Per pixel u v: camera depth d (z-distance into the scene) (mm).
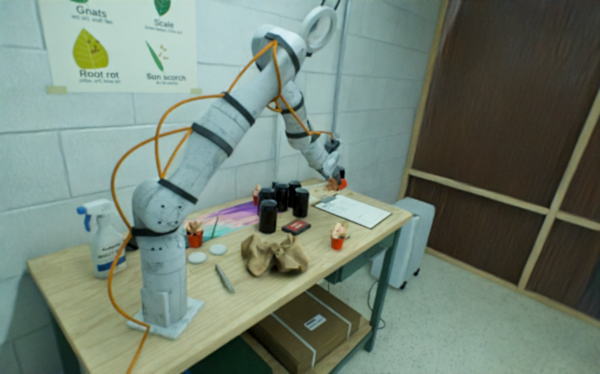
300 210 1321
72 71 869
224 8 1138
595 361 1921
